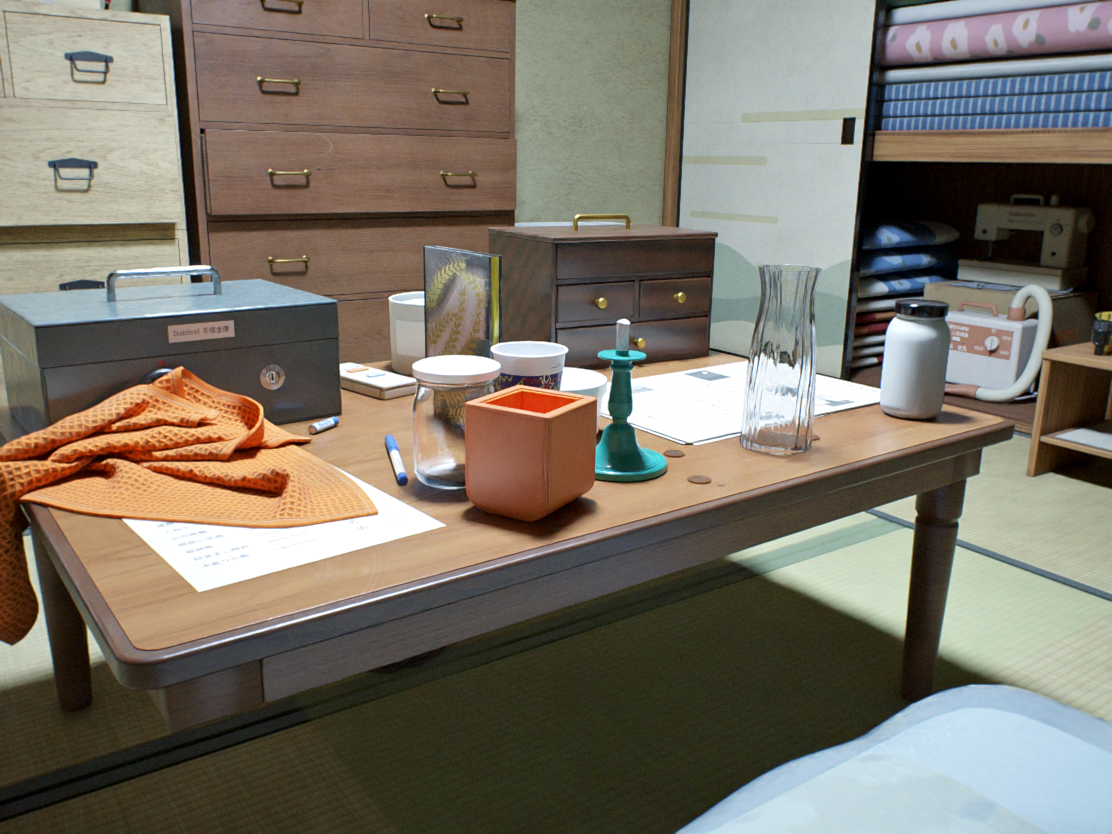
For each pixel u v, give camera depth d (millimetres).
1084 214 3150
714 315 3652
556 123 3421
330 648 718
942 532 1245
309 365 1149
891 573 1741
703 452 1062
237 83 2334
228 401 1048
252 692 688
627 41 3520
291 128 2435
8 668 1369
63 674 1247
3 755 1171
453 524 840
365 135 2506
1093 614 1594
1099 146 2500
